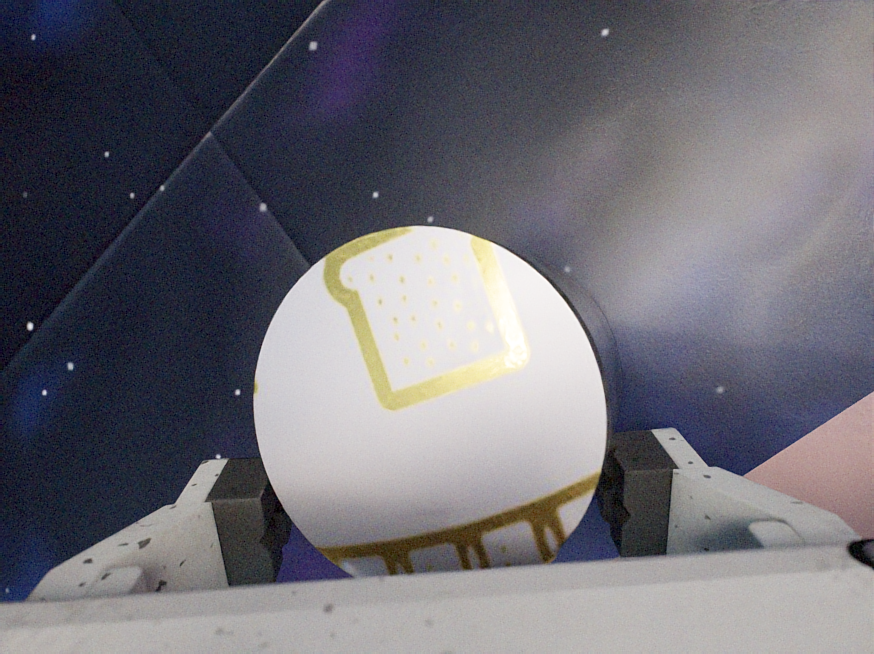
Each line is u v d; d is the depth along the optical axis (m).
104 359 0.182
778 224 0.123
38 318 0.190
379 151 0.150
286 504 0.106
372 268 0.099
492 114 0.141
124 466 0.182
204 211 0.168
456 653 0.059
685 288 0.130
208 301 0.169
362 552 0.102
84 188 0.181
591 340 0.094
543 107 0.137
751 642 0.058
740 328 0.127
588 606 0.064
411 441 0.098
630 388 0.134
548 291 0.090
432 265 0.095
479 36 0.141
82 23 0.178
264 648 0.061
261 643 0.062
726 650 0.058
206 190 0.167
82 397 0.186
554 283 0.095
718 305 0.128
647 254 0.132
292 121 0.158
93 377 0.184
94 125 0.178
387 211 0.150
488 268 0.093
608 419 0.094
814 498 0.124
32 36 0.184
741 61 0.124
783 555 0.070
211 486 0.107
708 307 0.128
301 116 0.157
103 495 0.185
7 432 0.197
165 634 0.063
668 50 0.128
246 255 0.164
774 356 0.125
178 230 0.171
